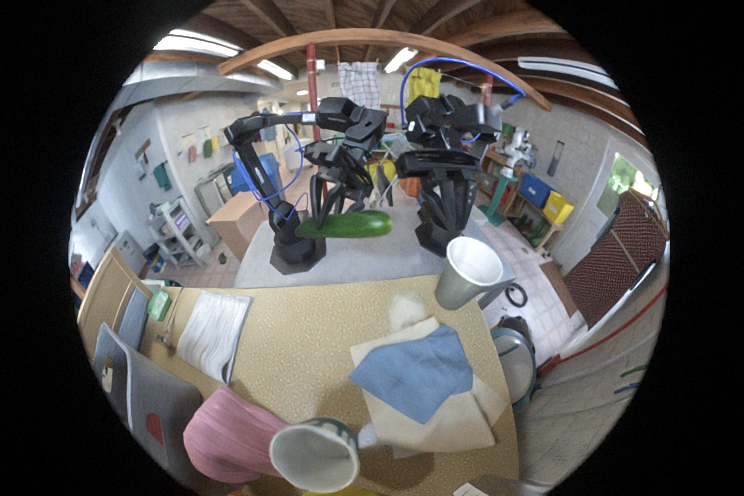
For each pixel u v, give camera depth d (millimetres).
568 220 1172
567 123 637
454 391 160
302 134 5492
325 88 2941
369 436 132
